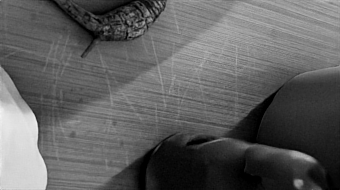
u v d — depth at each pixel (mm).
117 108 280
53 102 262
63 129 266
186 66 300
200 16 302
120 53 279
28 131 217
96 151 275
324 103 296
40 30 257
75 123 269
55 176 265
